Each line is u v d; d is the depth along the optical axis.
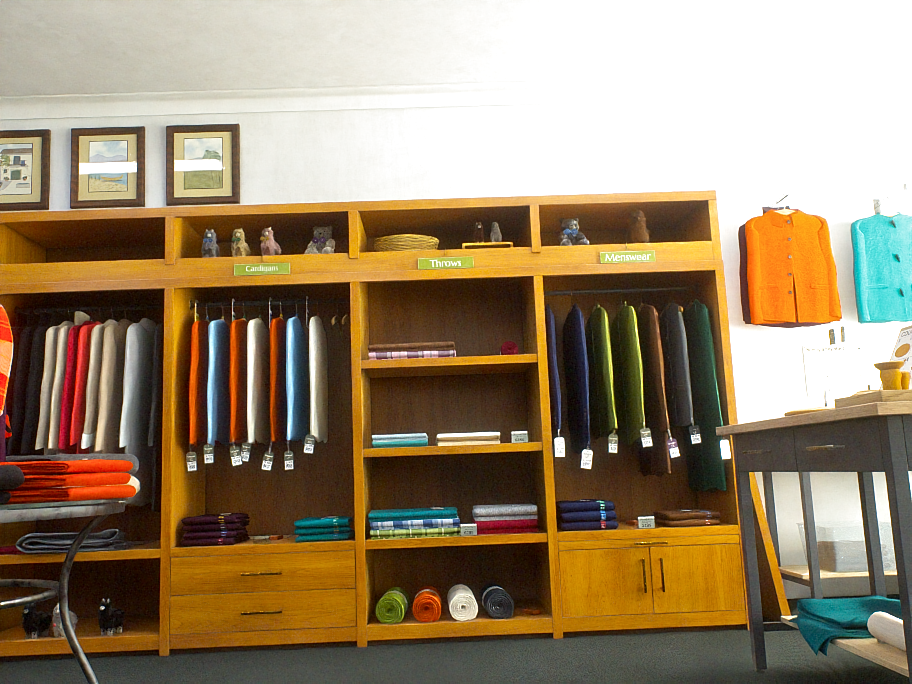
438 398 4.511
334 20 4.198
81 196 4.880
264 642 3.738
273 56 4.533
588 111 5.025
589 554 3.822
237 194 4.880
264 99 4.965
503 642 3.727
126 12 4.054
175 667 3.483
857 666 3.061
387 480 4.439
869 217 4.826
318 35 4.335
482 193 4.934
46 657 3.744
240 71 4.685
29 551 3.757
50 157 4.924
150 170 4.922
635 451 4.485
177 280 3.987
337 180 4.932
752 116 5.038
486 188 4.939
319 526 3.865
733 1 4.166
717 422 3.929
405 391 4.514
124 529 4.377
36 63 4.509
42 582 2.310
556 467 4.464
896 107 5.062
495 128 4.999
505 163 4.965
